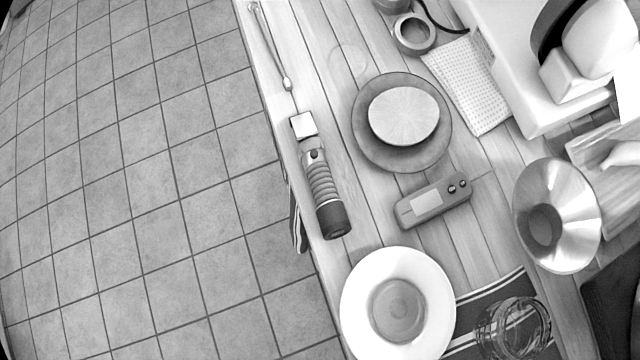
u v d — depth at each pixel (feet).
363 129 1.938
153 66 5.652
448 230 1.839
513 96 1.895
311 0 2.253
